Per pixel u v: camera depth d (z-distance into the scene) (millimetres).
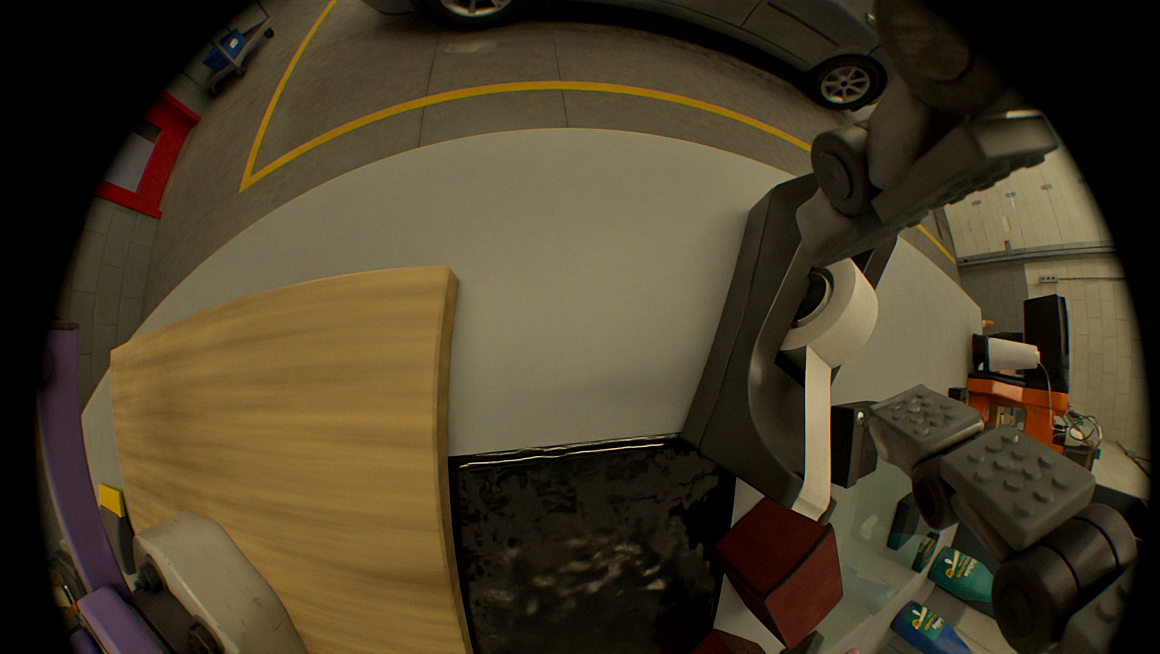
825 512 78
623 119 776
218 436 71
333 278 75
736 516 150
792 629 115
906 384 169
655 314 120
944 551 301
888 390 163
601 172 100
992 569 233
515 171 94
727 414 99
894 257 142
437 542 106
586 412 123
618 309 117
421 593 109
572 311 113
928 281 158
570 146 94
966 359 211
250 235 64
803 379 108
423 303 87
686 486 139
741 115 821
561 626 145
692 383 129
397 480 98
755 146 881
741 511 150
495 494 123
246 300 64
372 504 97
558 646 148
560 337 115
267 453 82
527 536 130
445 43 455
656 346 123
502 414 117
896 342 157
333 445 89
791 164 928
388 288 82
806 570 104
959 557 263
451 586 112
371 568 102
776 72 723
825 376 88
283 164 476
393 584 105
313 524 93
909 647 305
